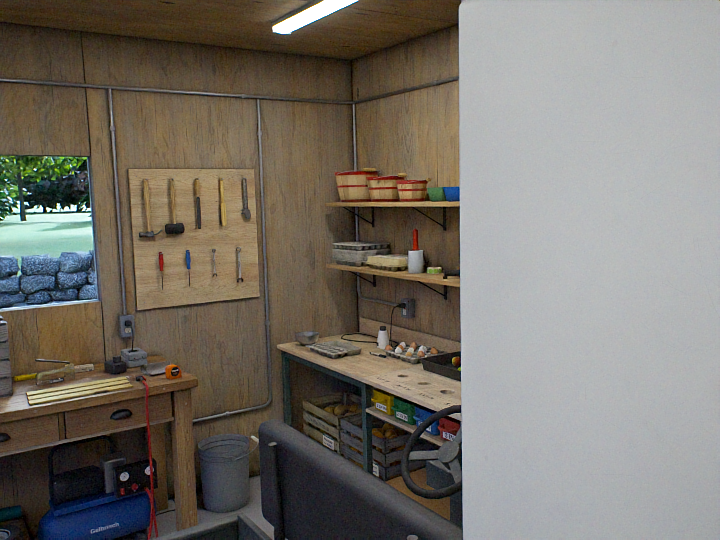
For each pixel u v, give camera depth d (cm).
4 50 345.9
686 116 52.7
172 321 404.0
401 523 148.2
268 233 433.3
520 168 67.2
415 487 219.4
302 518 188.6
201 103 402.6
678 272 54.3
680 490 55.9
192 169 401.1
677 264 54.3
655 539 58.2
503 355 71.4
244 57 414.8
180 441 348.2
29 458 368.1
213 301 415.1
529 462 69.7
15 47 348.4
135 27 357.7
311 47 413.8
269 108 426.5
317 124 446.0
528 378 68.7
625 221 57.9
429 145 395.0
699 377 53.6
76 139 367.2
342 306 468.5
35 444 311.1
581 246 61.9
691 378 54.2
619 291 59.0
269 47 411.1
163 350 402.6
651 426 57.5
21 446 308.1
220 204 412.3
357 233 465.1
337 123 454.2
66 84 360.6
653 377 56.9
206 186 406.6
